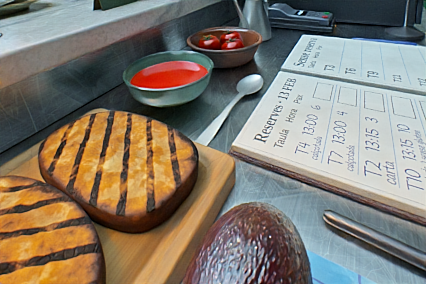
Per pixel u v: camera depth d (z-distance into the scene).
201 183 0.243
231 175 0.252
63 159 0.256
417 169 0.253
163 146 0.268
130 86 0.366
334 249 0.202
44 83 0.365
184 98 0.365
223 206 0.241
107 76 0.456
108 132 0.294
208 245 0.150
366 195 0.237
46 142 0.283
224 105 0.397
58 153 0.266
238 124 0.352
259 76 0.461
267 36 0.662
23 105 0.344
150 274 0.174
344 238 0.209
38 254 0.175
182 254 0.186
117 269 0.178
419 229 0.212
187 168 0.235
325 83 0.419
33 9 0.542
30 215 0.204
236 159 0.294
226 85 0.455
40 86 0.361
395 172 0.251
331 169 0.259
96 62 0.435
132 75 0.426
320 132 0.310
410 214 0.221
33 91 0.354
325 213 0.221
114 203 0.206
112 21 0.415
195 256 0.152
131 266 0.179
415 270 0.186
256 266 0.133
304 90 0.402
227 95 0.424
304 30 0.725
